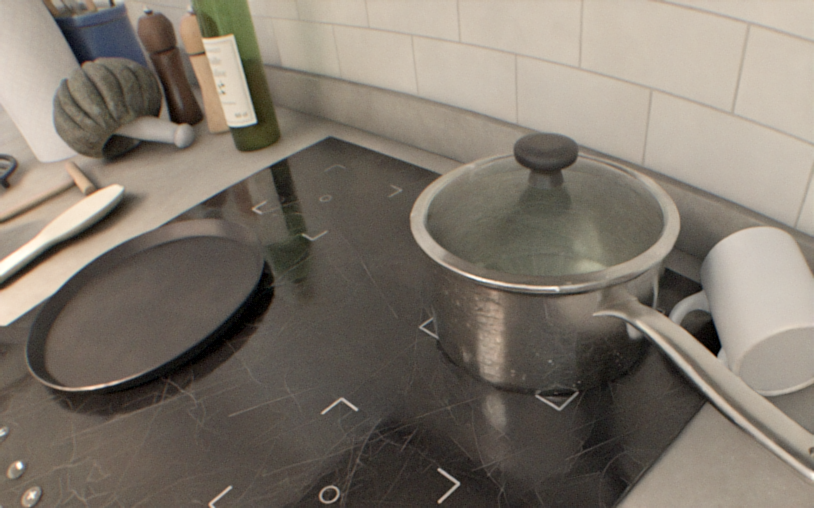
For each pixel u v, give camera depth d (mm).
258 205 579
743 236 399
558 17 451
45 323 462
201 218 570
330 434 393
